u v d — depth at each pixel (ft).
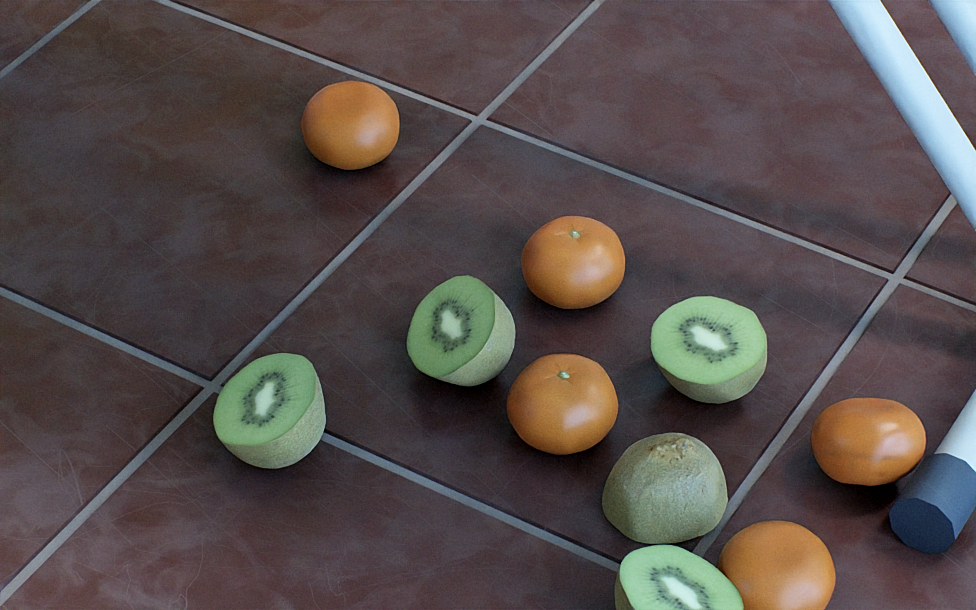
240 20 4.664
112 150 4.353
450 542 3.655
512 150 4.377
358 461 3.780
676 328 3.862
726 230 4.220
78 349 3.957
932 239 4.214
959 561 3.645
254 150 4.360
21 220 4.201
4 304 4.036
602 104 4.485
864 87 4.544
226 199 4.255
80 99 4.466
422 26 4.661
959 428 3.734
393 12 4.694
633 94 4.511
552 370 3.769
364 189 4.283
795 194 4.299
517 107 4.473
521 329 4.017
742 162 4.365
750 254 4.173
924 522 3.617
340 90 4.294
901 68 3.782
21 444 3.791
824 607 3.490
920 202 4.290
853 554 3.653
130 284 4.081
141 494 3.716
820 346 4.000
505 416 3.861
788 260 4.163
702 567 3.485
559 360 3.785
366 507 3.706
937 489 3.609
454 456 3.792
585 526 3.685
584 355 3.972
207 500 3.710
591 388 3.747
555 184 4.306
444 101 4.485
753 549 3.489
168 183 4.285
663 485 3.623
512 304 4.063
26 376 3.907
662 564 3.466
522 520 3.699
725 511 3.722
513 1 4.731
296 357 3.764
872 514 3.716
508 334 3.834
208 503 3.705
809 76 4.566
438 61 4.577
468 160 4.352
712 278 4.124
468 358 3.794
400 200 4.271
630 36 4.651
